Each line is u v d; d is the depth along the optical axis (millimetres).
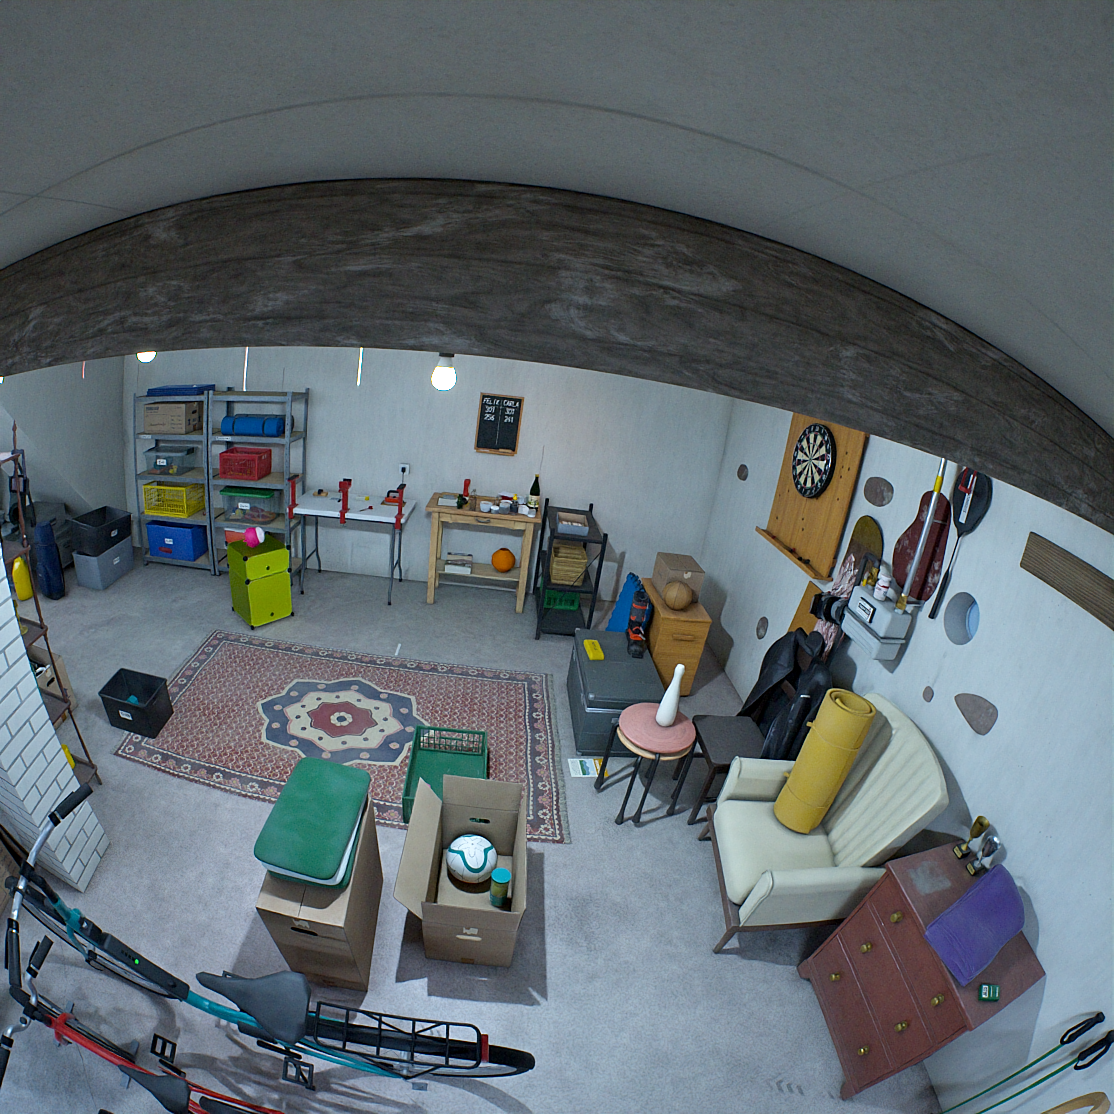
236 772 2271
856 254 576
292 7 147
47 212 336
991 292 464
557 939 1803
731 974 1652
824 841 1920
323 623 3818
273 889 1241
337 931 1206
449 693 3300
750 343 698
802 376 719
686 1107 1053
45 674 1933
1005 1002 670
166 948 1232
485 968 1625
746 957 1732
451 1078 1133
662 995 1564
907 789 1611
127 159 305
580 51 247
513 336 679
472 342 679
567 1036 1370
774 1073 1151
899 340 698
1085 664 1043
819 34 152
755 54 203
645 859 2266
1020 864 1086
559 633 4264
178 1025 932
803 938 1803
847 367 715
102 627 3035
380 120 381
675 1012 1485
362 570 4706
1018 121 125
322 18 172
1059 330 433
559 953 1737
